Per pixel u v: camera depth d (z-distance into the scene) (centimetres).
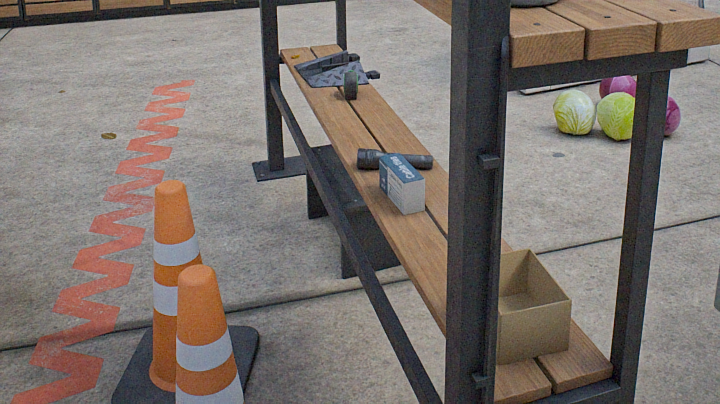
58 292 183.0
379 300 130.1
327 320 174.9
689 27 86.4
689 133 279.9
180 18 435.9
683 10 90.0
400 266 196.7
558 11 89.3
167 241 144.6
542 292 111.4
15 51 372.7
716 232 212.3
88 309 176.8
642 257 96.1
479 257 85.7
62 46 381.6
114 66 351.8
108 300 180.5
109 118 291.2
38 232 209.8
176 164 253.4
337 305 180.5
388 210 142.8
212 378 118.0
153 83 330.0
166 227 144.2
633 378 101.3
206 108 302.4
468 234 84.3
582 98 275.7
